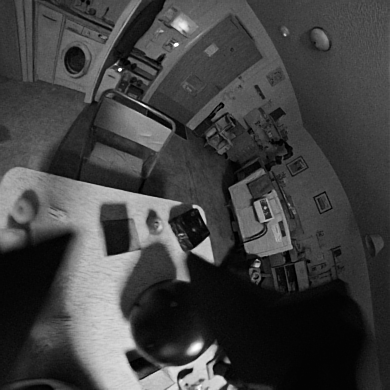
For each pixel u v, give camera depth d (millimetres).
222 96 2084
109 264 267
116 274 267
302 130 2865
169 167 1700
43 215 187
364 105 462
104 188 339
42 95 620
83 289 193
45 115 662
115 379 95
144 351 127
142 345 135
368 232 1112
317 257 2171
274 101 2191
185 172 1894
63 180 252
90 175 545
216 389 180
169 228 447
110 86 1075
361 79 327
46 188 209
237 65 1534
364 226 1255
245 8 625
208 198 2020
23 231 118
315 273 2090
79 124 967
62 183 248
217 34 1048
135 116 543
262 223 1470
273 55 1280
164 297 210
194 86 1857
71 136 876
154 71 1491
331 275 1764
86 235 256
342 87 607
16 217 112
